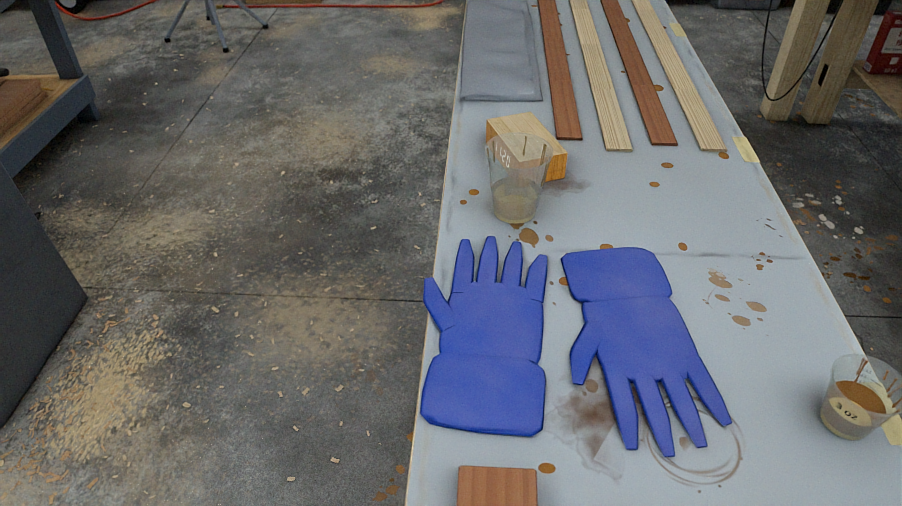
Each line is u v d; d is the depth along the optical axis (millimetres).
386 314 1758
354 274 1884
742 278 697
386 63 3011
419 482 518
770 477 514
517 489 492
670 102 1013
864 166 2297
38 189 2256
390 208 2131
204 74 2963
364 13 3531
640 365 599
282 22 3452
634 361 603
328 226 2062
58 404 1534
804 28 2299
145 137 2523
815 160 2329
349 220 2084
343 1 3690
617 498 504
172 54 3155
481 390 578
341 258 1940
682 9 3537
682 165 872
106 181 2286
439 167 2317
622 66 1118
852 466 519
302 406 1527
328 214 2111
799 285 687
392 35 3278
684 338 625
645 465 526
